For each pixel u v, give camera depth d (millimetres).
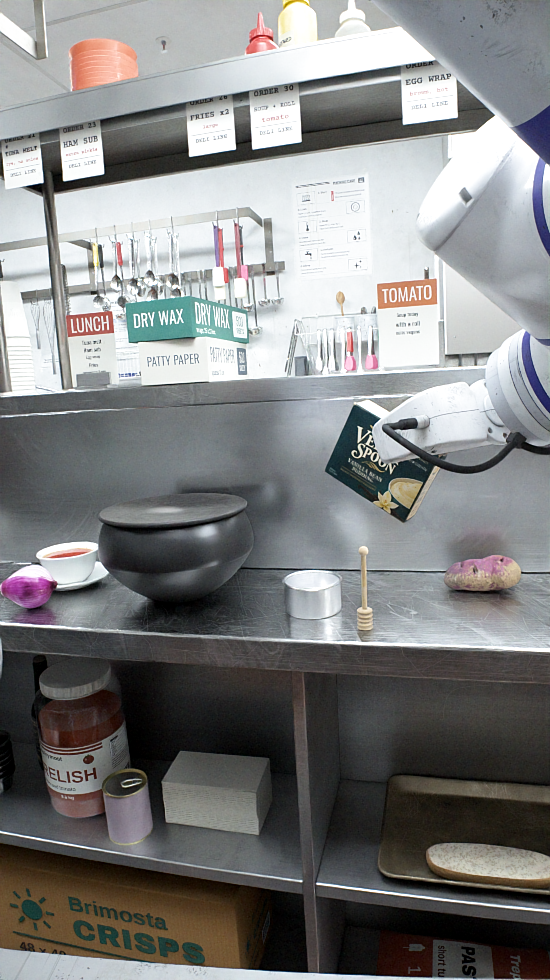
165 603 934
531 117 255
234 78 887
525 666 710
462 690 1026
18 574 951
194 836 983
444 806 1016
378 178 3371
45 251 3933
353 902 1155
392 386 972
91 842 978
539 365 458
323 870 897
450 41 242
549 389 456
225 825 989
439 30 240
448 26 236
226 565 877
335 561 1048
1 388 1160
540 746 1011
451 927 1114
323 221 3482
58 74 2783
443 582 953
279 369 3702
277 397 1021
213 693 1144
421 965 1006
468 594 895
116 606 932
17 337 1186
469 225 362
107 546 873
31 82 2834
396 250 3418
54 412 1128
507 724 1018
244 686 1125
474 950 1025
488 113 1096
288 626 819
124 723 1084
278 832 983
